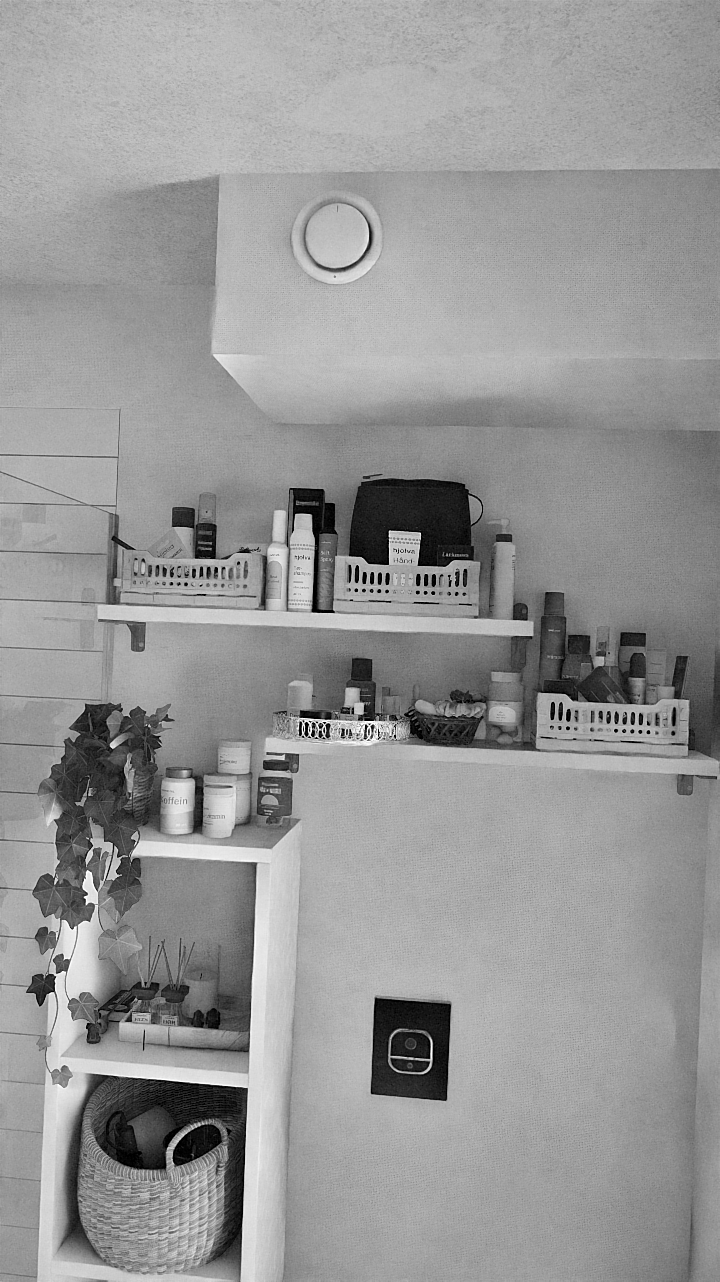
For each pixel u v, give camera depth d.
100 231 1.779
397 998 1.971
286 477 2.010
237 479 2.021
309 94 1.306
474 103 1.311
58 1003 1.718
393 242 1.510
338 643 1.998
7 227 1.778
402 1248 1.983
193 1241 1.675
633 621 1.934
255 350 1.533
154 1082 1.940
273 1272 1.864
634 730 1.752
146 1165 1.816
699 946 1.920
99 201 1.656
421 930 1.979
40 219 1.738
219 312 1.539
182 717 2.033
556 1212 1.949
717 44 1.164
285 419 1.973
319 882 2.002
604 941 1.940
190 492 2.032
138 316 2.044
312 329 1.523
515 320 1.490
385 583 1.802
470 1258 1.968
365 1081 1.991
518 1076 1.958
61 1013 1.719
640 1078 1.932
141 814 1.814
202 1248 1.690
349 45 1.195
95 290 2.054
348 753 1.803
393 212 1.510
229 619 1.828
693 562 1.922
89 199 1.650
